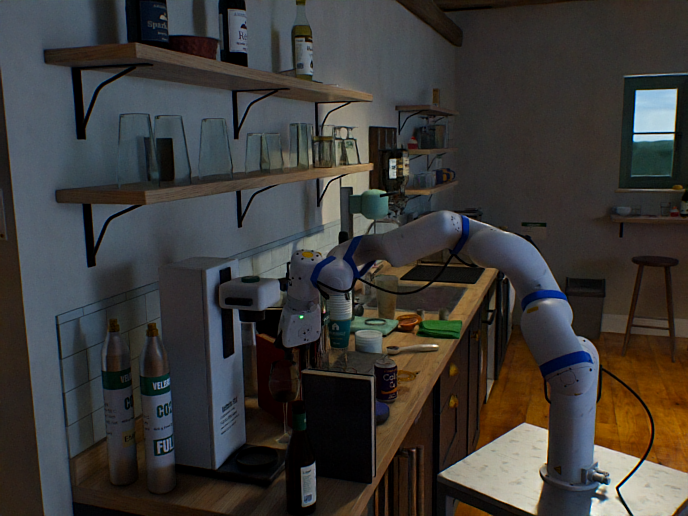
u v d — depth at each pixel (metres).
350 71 3.149
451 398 2.556
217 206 2.013
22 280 1.305
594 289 5.501
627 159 5.672
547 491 1.403
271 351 1.774
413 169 4.479
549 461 1.451
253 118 2.216
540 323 1.322
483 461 1.538
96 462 1.504
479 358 3.399
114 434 1.424
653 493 1.389
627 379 4.623
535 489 1.412
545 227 5.812
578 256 5.765
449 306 2.965
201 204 1.926
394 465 1.829
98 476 1.490
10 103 1.260
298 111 2.575
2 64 1.239
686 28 5.226
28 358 1.328
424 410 2.197
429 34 4.792
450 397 2.556
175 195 1.406
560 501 1.363
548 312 1.318
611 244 5.662
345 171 2.453
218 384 1.460
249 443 1.643
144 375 1.367
